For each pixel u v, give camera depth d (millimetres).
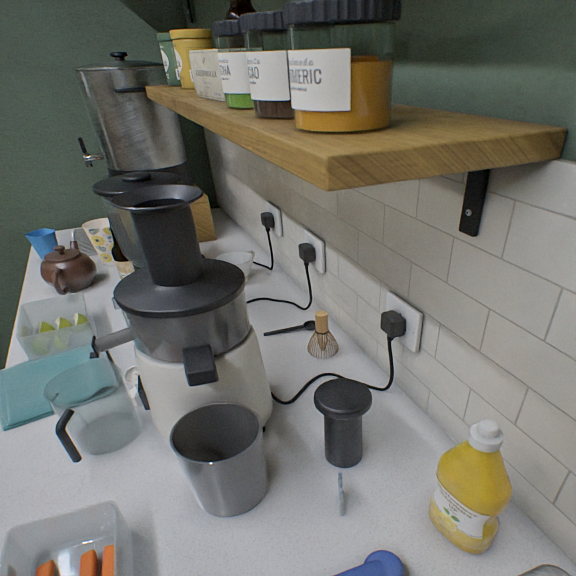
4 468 660
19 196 1506
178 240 519
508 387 525
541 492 527
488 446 434
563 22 352
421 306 644
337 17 327
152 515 584
